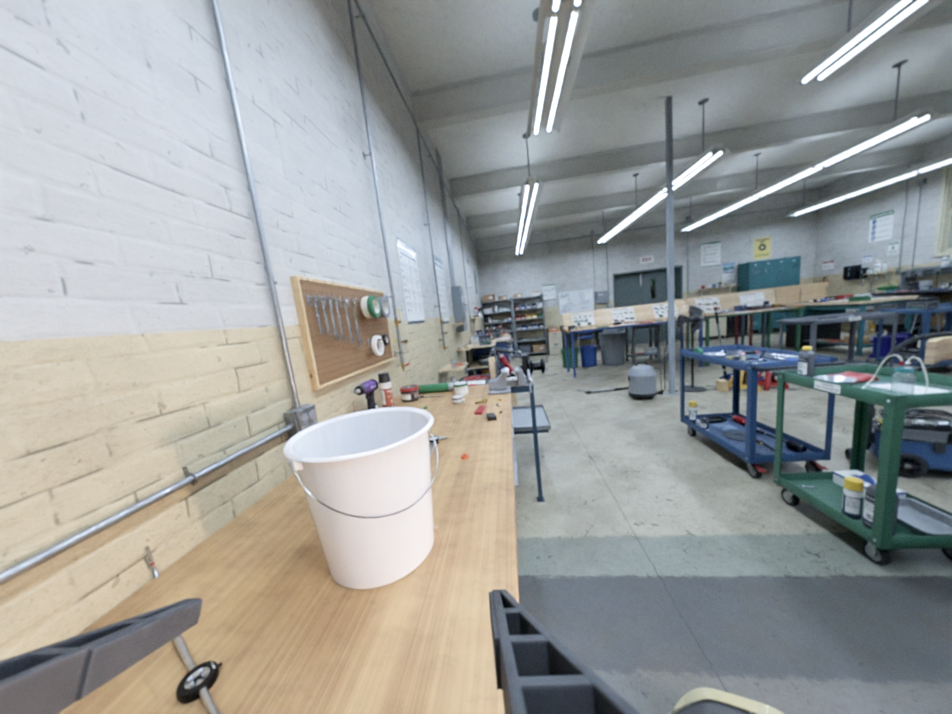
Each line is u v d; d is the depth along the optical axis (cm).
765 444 234.0
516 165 511.7
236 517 84.4
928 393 128.8
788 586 142.5
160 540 67.4
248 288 96.7
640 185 667.0
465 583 55.0
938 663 108.8
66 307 56.3
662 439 302.7
